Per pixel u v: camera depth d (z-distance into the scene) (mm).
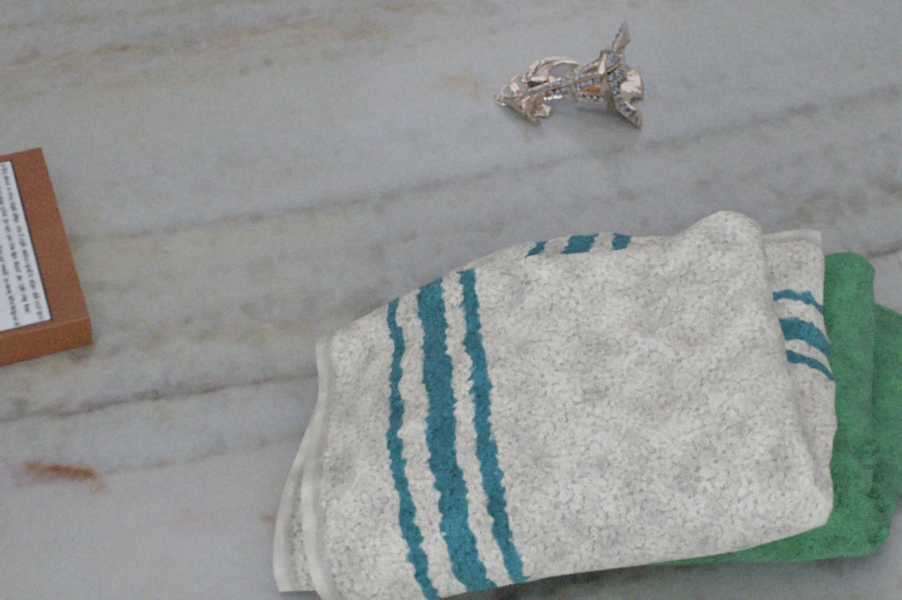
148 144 795
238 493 610
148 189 765
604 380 562
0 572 583
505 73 836
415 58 850
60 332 670
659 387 555
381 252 722
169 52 862
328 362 626
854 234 723
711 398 544
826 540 555
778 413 538
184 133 801
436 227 736
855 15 872
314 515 566
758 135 786
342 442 583
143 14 895
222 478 616
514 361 575
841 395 586
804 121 794
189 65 852
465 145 786
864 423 582
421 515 554
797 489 525
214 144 793
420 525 553
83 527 599
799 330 594
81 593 574
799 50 846
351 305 694
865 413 586
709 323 568
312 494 571
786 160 769
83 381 661
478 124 800
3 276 693
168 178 772
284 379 659
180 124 808
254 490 611
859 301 622
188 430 637
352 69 844
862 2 882
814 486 526
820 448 548
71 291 684
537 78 820
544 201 749
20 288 686
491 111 809
